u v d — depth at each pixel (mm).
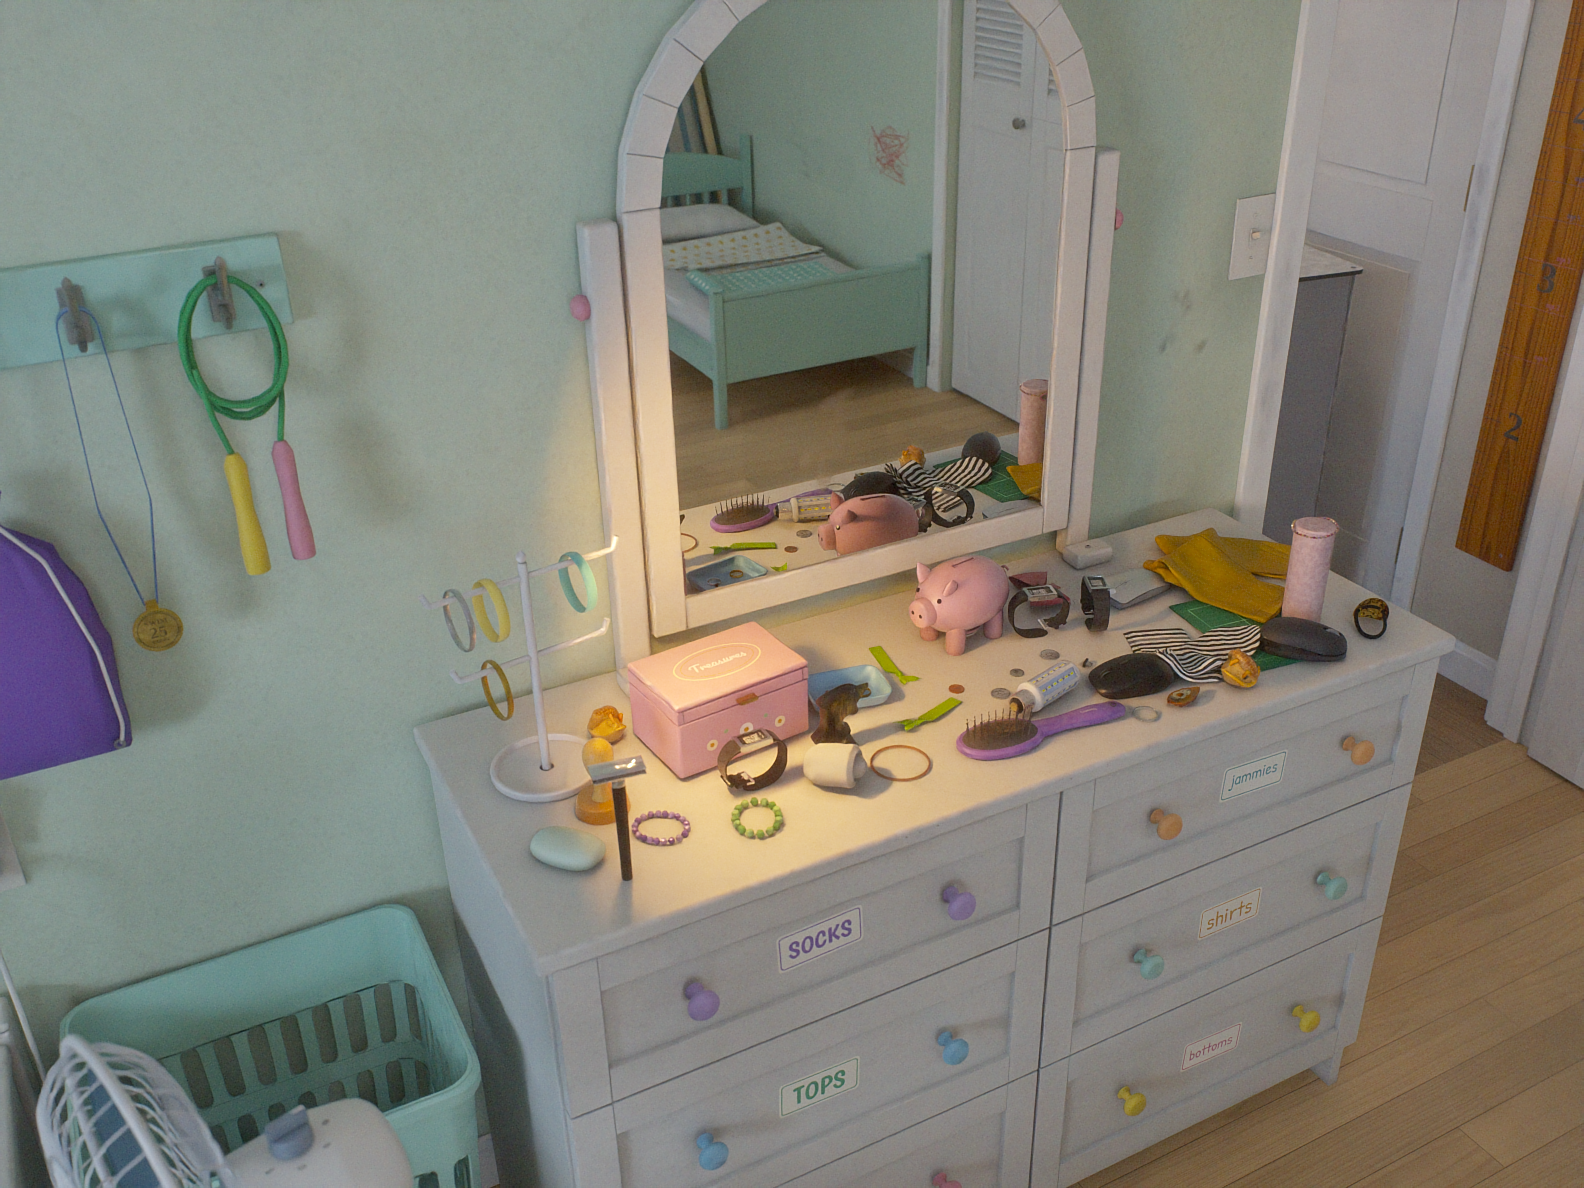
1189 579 1928
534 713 1721
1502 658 2998
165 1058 1720
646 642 1770
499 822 1535
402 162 1458
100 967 1668
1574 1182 2052
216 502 1511
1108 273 1869
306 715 1659
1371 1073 2236
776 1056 1568
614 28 1501
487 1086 1943
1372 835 1958
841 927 1543
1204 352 2081
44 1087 980
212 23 1329
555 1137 1549
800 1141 1659
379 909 1780
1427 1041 2291
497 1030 1742
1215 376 2111
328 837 1738
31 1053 1672
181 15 1315
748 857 1474
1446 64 2892
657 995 1459
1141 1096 1892
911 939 1605
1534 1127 2139
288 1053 1840
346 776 1715
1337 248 3250
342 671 1657
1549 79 2704
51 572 1394
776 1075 1593
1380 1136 2130
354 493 1577
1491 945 2479
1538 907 2562
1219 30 1860
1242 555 2030
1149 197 1919
